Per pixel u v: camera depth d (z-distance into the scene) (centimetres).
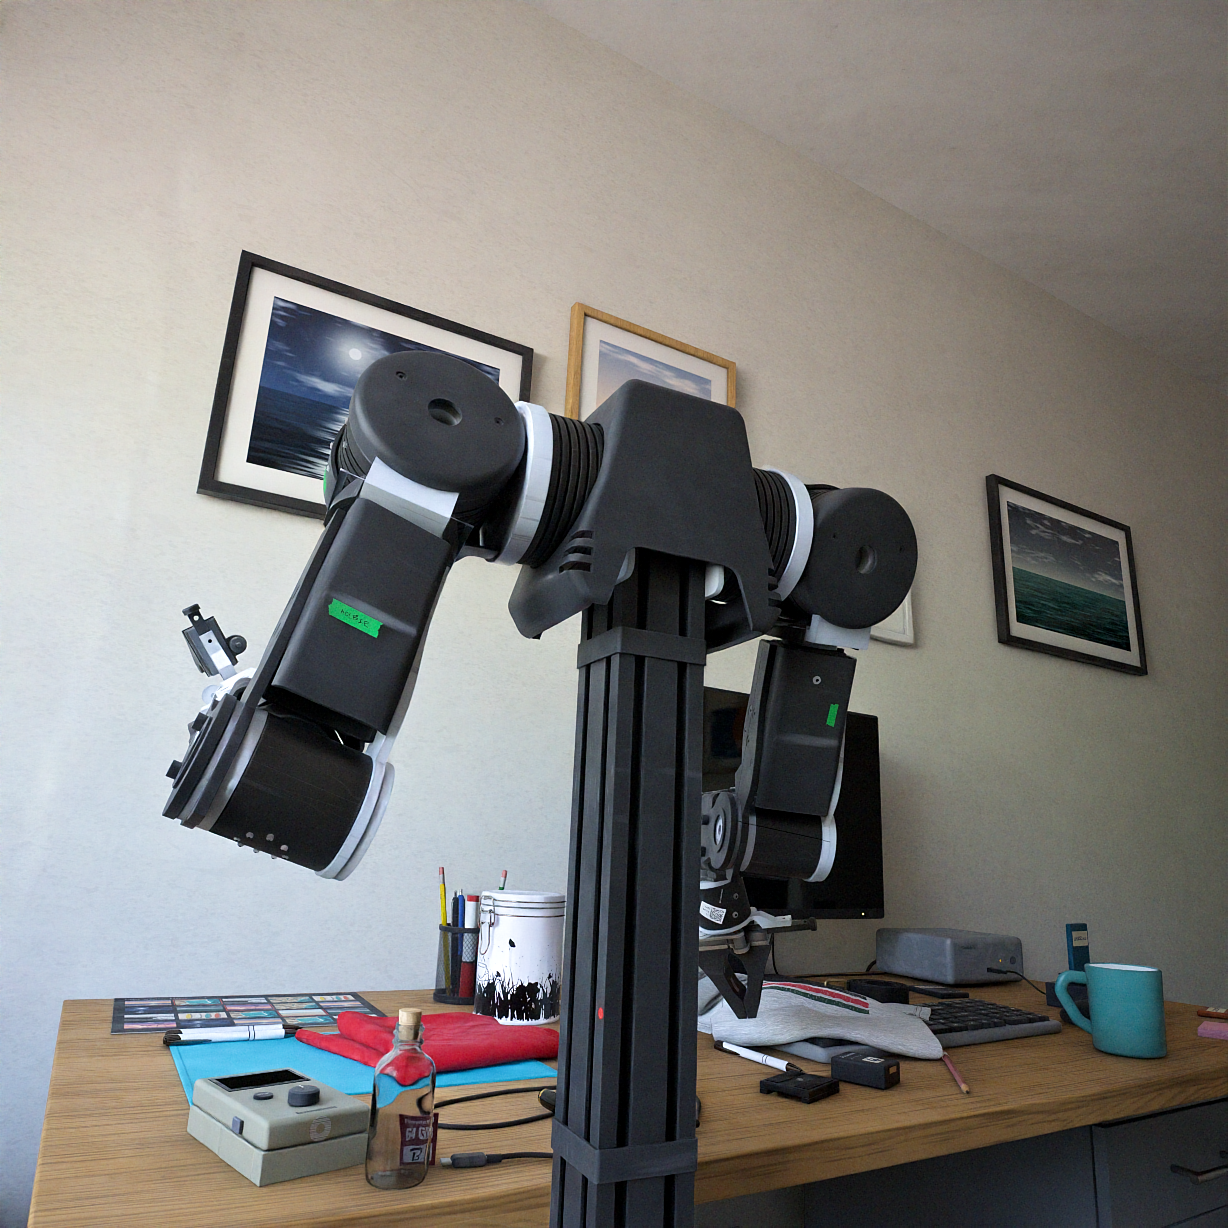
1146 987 99.5
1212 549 281.7
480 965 108.0
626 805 50.7
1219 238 234.4
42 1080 103.3
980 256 245.9
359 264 146.8
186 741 118.9
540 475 50.6
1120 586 243.1
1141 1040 98.2
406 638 42.8
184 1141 59.0
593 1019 49.4
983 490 223.5
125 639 117.6
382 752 40.6
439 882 122.7
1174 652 256.1
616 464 52.5
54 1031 104.9
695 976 50.3
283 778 37.0
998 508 219.3
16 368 117.4
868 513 60.9
